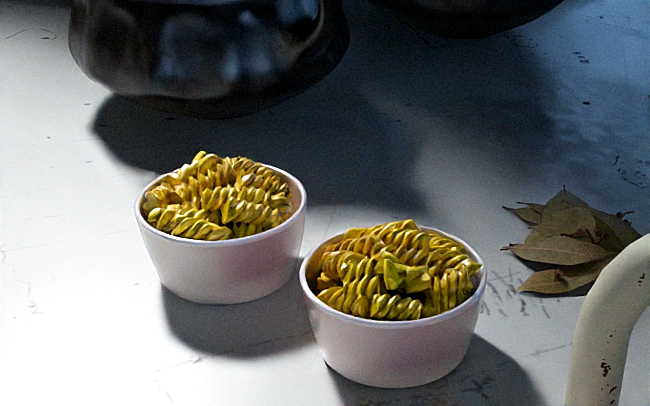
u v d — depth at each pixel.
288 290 0.638
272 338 0.598
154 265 0.622
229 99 0.757
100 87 0.878
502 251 0.683
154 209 0.603
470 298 0.547
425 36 1.000
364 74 0.919
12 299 0.621
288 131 0.820
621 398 0.563
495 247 0.687
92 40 0.759
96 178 0.747
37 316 0.608
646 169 0.786
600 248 0.659
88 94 0.866
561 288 0.644
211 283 0.606
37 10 1.025
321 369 0.576
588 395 0.482
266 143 0.802
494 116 0.855
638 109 0.876
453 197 0.741
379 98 0.878
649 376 0.580
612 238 0.676
